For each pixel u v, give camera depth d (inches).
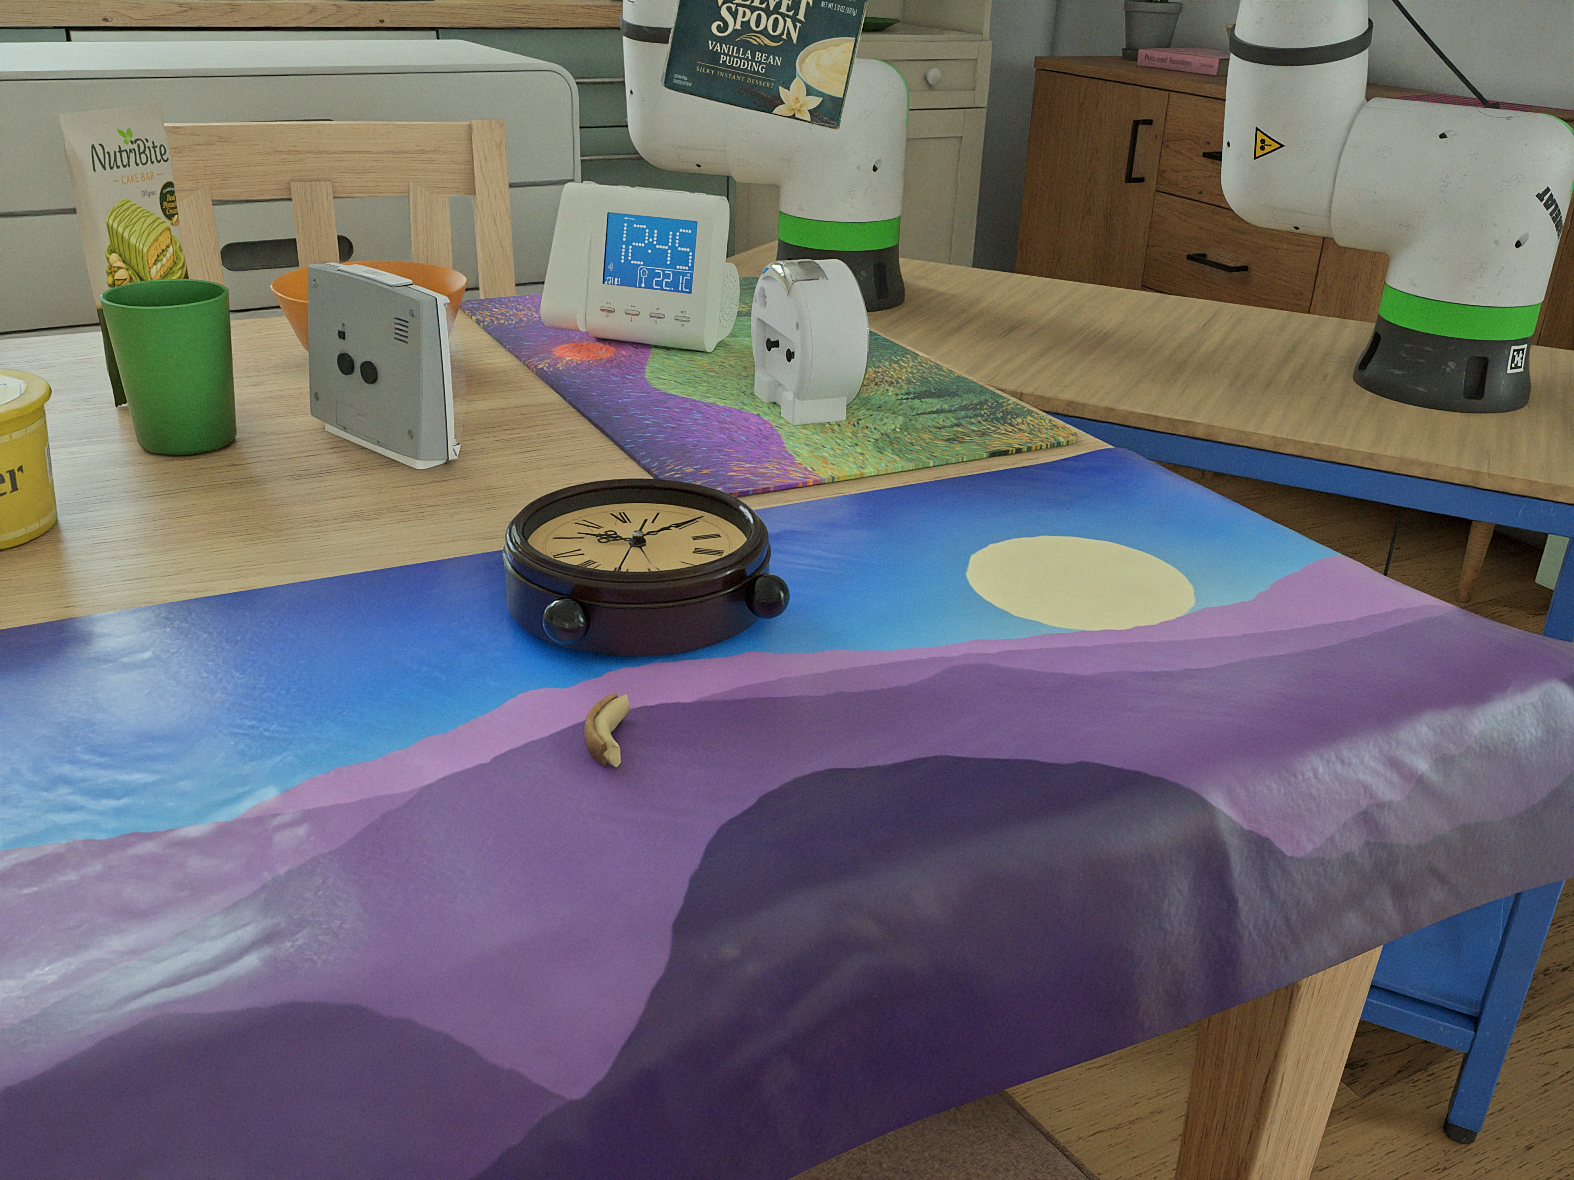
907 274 66.80
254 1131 16.12
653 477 33.81
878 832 20.53
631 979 18.20
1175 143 113.62
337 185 56.55
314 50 75.63
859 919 19.66
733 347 43.79
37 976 17.39
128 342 32.48
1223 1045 31.71
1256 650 26.54
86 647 25.13
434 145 56.79
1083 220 125.28
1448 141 48.03
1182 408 49.31
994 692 24.79
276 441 35.16
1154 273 118.36
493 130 57.00
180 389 33.07
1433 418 49.27
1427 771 24.46
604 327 43.28
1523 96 103.72
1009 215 155.83
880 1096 20.14
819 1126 19.65
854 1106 19.92
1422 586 101.17
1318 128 50.34
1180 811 22.15
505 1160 17.25
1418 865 24.51
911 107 126.76
